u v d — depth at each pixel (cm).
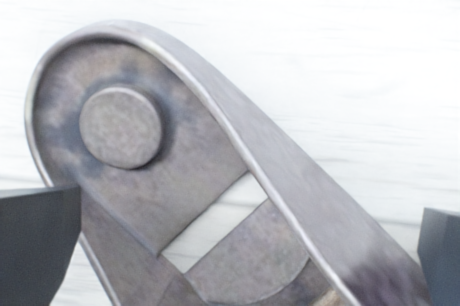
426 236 14.3
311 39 14.4
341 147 15.0
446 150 14.6
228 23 14.6
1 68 15.9
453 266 12.8
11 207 10.9
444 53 14.0
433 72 14.1
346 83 14.5
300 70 14.6
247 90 15.0
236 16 14.5
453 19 13.7
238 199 15.9
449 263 12.9
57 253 13.0
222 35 14.7
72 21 15.2
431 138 14.6
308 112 14.9
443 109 14.4
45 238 12.3
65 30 15.3
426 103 14.4
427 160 14.8
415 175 14.9
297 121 15.0
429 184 14.9
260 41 14.6
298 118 15.0
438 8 13.7
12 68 15.8
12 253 11.1
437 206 15.1
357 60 14.3
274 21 14.4
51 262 12.7
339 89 14.6
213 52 14.8
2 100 16.1
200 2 14.5
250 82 14.9
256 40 14.6
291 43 14.5
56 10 15.2
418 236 15.4
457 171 14.7
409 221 15.3
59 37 15.4
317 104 14.8
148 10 14.8
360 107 14.7
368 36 14.1
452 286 12.8
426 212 14.4
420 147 14.7
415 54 14.1
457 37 13.8
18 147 16.5
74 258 17.2
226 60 14.8
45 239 12.3
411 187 15.0
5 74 15.9
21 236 11.3
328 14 14.1
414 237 15.4
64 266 13.4
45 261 12.5
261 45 14.6
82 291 17.5
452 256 12.8
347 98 14.6
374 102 14.6
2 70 15.9
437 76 14.2
